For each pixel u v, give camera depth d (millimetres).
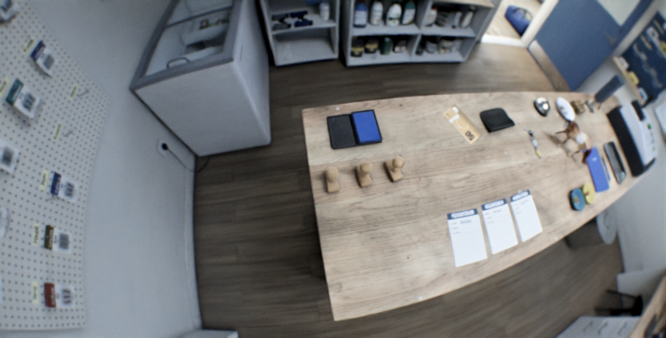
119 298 645
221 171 1629
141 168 1015
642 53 813
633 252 1095
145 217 984
